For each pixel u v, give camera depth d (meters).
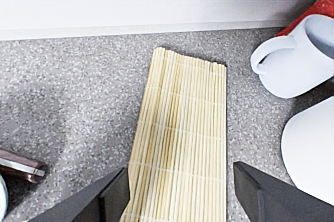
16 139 0.217
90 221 0.063
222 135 0.257
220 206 0.220
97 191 0.072
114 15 0.285
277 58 0.280
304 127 0.242
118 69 0.278
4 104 0.230
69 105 0.244
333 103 0.219
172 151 0.239
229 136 0.269
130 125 0.249
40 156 0.215
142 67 0.288
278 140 0.282
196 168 0.234
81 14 0.270
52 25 0.275
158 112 0.254
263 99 0.307
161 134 0.243
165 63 0.285
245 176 0.079
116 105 0.256
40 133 0.225
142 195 0.210
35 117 0.231
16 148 0.214
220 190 0.227
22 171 0.184
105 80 0.268
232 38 0.349
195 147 0.245
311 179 0.228
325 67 0.238
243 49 0.343
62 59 0.268
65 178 0.211
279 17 0.381
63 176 0.212
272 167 0.263
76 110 0.243
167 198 0.216
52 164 0.214
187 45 0.322
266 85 0.312
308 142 0.229
